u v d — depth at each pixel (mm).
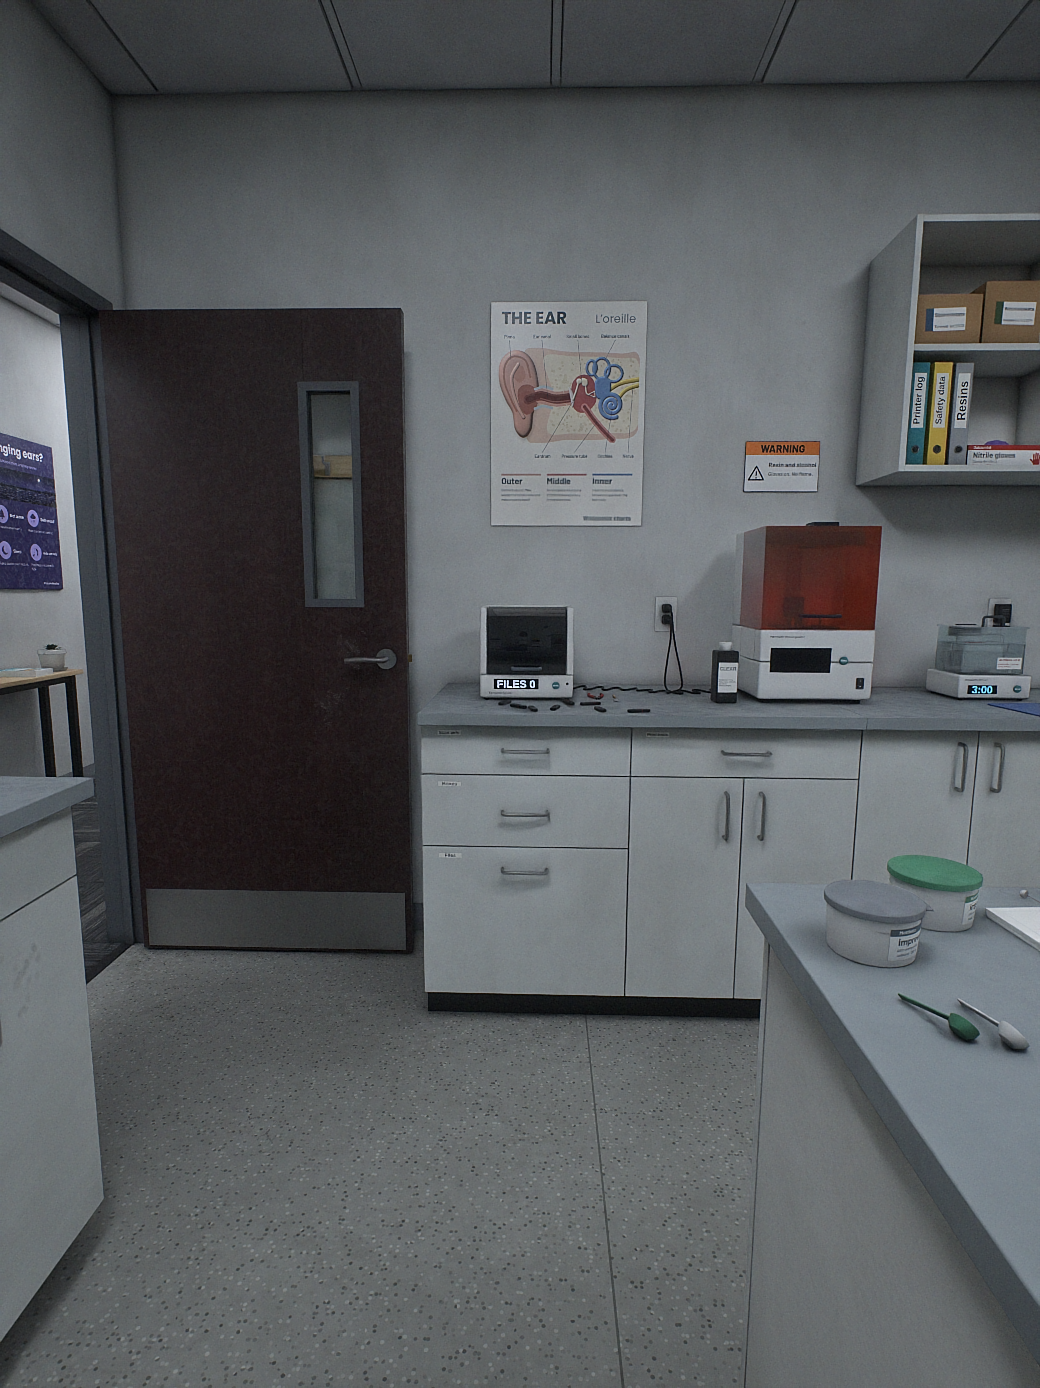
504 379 2432
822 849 2007
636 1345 1222
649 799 2002
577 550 2507
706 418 2434
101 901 2944
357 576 2342
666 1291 1317
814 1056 753
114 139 2367
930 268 2337
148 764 2454
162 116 2356
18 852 1149
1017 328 2134
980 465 2139
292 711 2413
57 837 1242
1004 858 1994
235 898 2510
